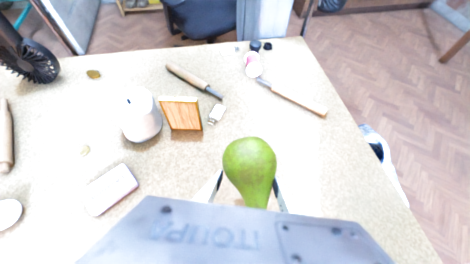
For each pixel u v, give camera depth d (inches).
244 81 18.09
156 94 17.01
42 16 25.63
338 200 12.46
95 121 15.33
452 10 80.85
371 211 12.14
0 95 16.61
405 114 54.80
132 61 19.29
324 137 14.98
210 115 15.56
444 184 44.13
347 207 12.24
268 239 4.03
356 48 70.85
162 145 14.34
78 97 16.66
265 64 19.43
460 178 44.96
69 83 17.52
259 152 8.19
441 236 38.43
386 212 12.13
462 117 54.63
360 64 66.07
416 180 44.50
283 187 8.02
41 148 14.02
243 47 20.85
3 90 16.92
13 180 12.75
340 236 4.36
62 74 18.12
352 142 14.79
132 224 4.07
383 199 12.55
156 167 13.42
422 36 75.83
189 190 12.62
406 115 54.62
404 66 65.96
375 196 12.64
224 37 72.94
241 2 36.04
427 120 53.81
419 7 87.36
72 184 12.68
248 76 18.46
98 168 13.30
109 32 73.23
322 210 12.12
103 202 11.43
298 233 4.32
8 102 16.22
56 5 55.39
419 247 11.14
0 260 10.44
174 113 13.52
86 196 11.59
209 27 45.13
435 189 43.46
